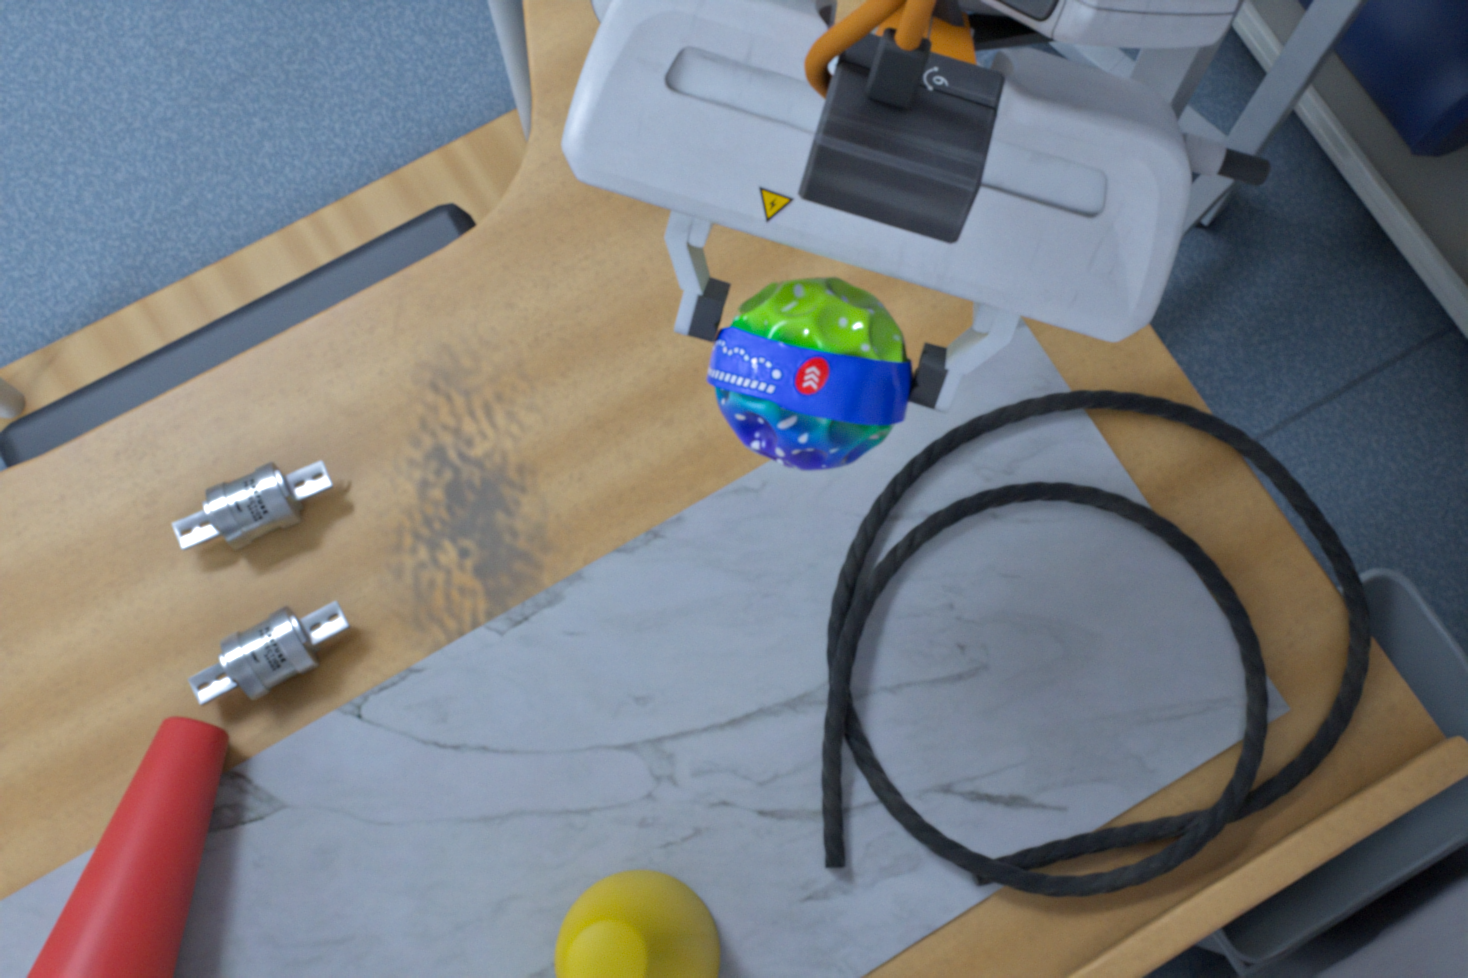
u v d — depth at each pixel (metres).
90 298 1.844
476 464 0.769
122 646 0.747
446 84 1.914
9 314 1.838
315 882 0.720
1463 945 1.229
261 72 1.915
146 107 1.902
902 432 0.773
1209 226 1.876
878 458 0.770
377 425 0.774
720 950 0.714
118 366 1.777
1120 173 0.535
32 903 0.718
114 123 1.897
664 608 0.751
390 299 0.789
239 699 0.741
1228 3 0.484
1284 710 0.742
